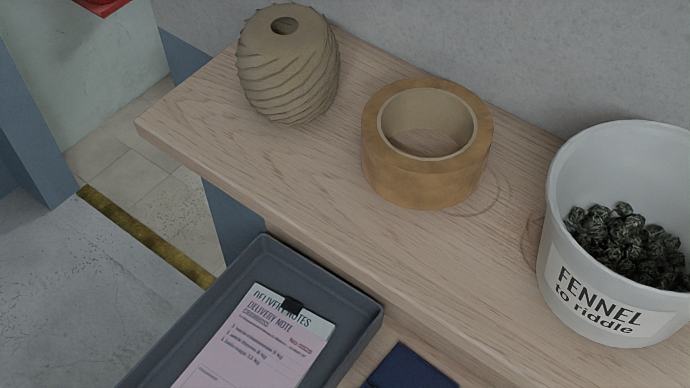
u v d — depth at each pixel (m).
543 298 0.507
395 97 0.569
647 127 0.474
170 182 2.340
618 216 0.535
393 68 0.660
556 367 0.474
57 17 2.130
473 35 0.599
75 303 2.058
